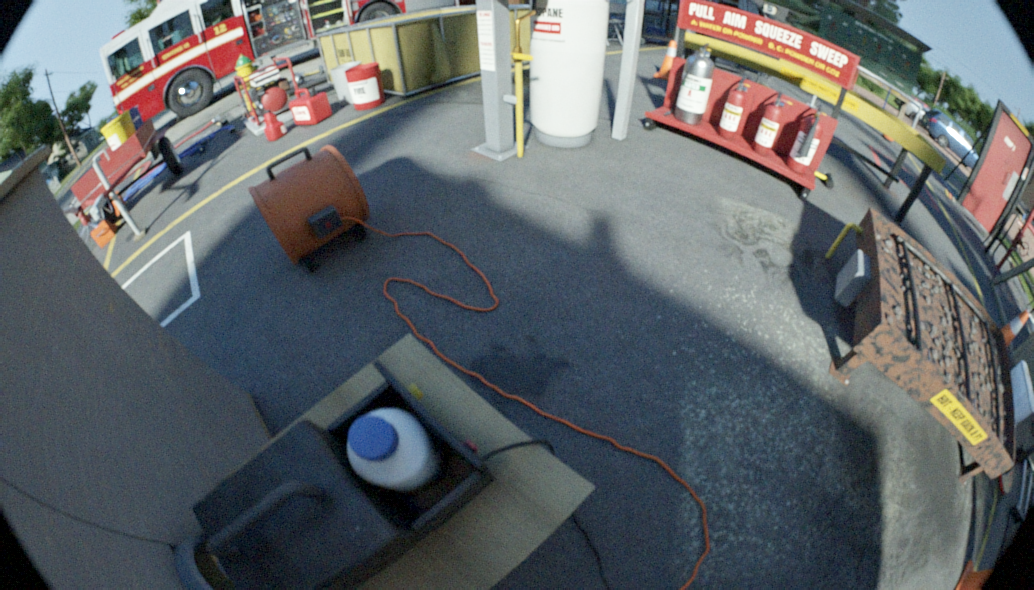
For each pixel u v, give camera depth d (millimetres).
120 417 231
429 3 6365
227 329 986
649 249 1201
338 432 359
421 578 304
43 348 121
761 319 974
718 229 1281
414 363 522
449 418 462
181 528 203
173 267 1234
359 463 288
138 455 223
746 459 683
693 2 1344
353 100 2340
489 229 1287
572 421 800
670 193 1449
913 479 462
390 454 277
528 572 552
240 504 233
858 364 723
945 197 1984
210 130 2958
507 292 1081
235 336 967
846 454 619
